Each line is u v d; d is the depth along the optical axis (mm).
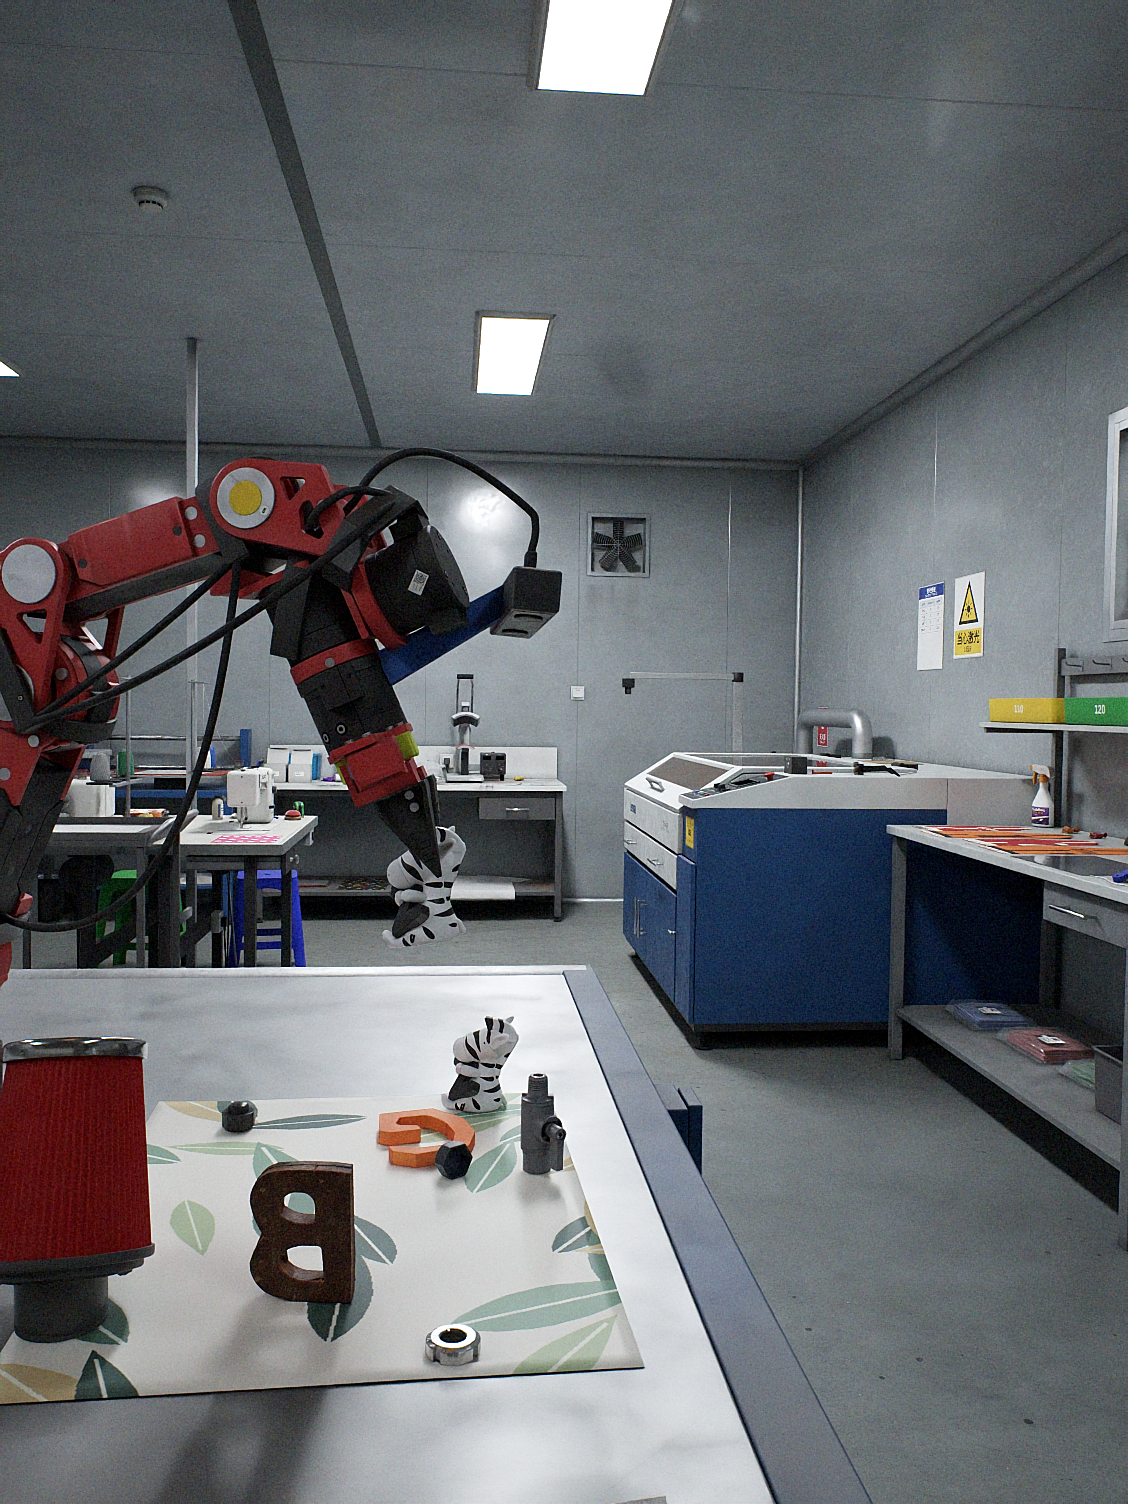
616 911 7376
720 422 6663
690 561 7679
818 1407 546
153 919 5152
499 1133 885
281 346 5344
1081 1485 1957
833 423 6652
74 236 4105
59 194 3765
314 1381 559
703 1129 3585
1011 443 4825
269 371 5751
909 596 5894
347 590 715
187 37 2865
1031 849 3598
